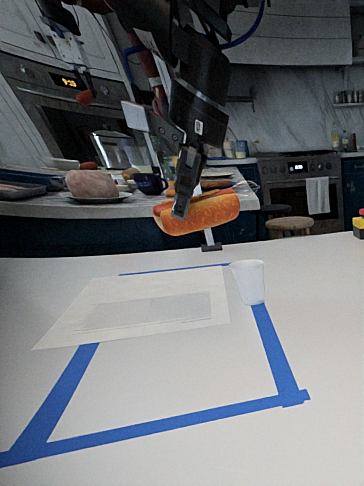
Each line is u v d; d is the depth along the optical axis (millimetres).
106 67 3890
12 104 3902
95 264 1136
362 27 4697
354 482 386
